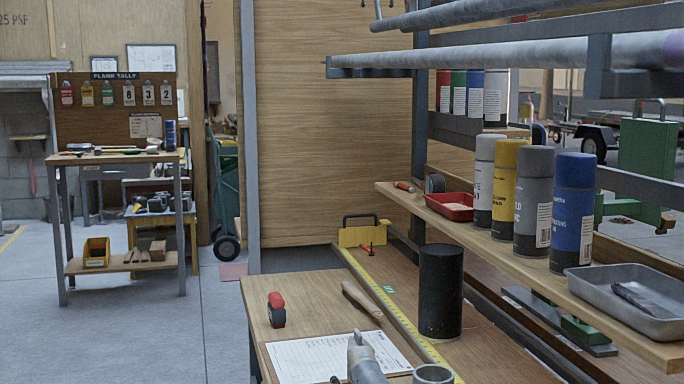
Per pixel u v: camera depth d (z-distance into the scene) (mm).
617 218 6056
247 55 2090
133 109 4216
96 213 6433
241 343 3413
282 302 1572
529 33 1423
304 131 2220
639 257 1051
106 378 3035
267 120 2184
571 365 1175
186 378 3031
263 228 2248
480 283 1728
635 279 1031
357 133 2265
